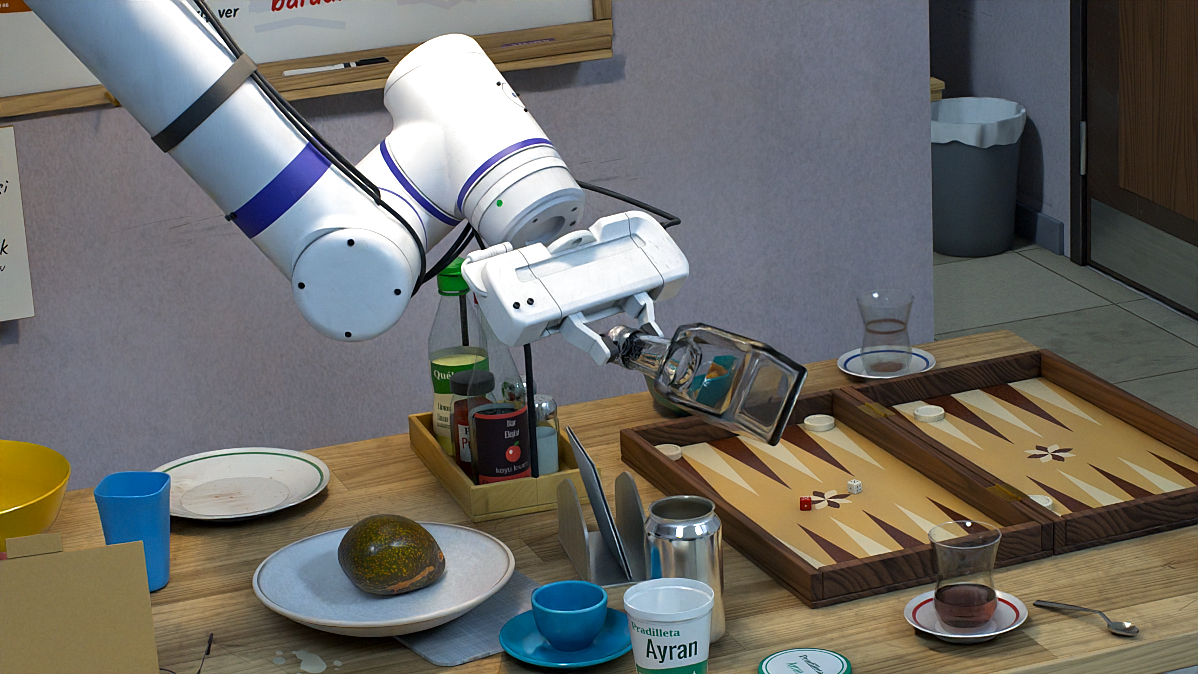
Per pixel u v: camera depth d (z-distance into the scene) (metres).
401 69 2.602
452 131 2.571
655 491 2.880
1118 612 2.550
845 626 2.552
